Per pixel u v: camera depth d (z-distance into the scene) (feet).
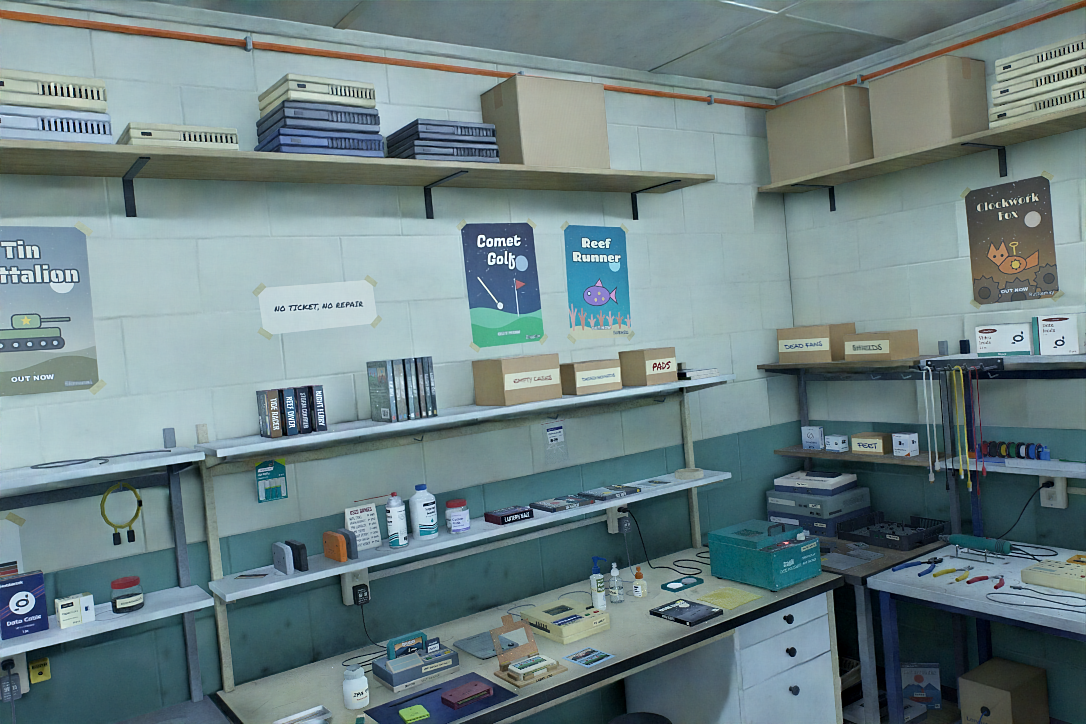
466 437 8.858
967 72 9.160
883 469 10.972
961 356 9.480
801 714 8.701
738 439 11.222
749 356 11.376
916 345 10.128
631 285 10.208
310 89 7.135
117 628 6.339
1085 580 7.776
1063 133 8.874
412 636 7.397
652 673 9.296
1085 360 8.109
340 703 6.879
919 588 8.378
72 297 6.806
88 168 6.621
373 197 8.321
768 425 11.567
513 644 7.662
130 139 6.404
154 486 7.128
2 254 6.540
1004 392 9.621
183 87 7.334
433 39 8.604
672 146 10.650
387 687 7.048
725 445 11.072
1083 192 8.771
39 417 6.667
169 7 7.189
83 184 6.876
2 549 6.494
